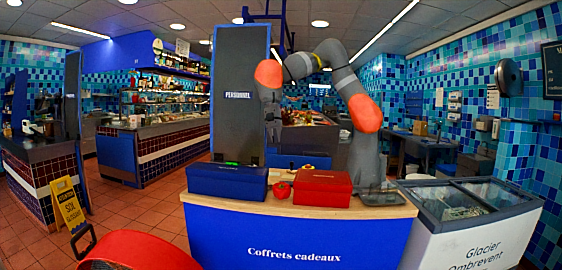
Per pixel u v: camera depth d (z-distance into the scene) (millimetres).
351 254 865
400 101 4371
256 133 1443
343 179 923
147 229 1775
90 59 3296
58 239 1099
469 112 2220
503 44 1478
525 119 1239
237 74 1404
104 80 4311
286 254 894
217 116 1455
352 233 855
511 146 1103
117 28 2783
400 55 4272
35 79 2259
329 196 872
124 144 2575
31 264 626
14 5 858
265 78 949
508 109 1470
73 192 1385
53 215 1209
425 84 3463
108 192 2334
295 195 895
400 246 840
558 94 783
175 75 4518
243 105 1427
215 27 1375
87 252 557
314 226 867
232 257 924
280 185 913
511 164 1113
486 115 1876
